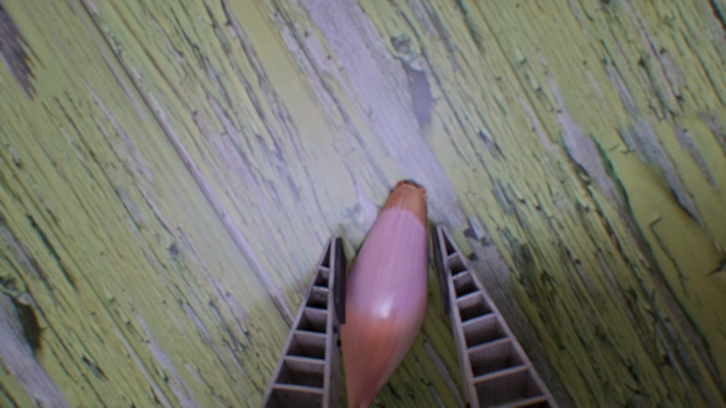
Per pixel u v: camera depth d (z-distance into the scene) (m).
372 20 0.195
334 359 0.156
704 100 0.192
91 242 0.216
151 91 0.204
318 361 0.148
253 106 0.203
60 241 0.217
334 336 0.161
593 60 0.192
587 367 0.211
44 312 0.222
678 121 0.193
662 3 0.187
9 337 0.225
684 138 0.194
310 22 0.196
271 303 0.215
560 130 0.197
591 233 0.202
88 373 0.226
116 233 0.215
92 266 0.218
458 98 0.197
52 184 0.213
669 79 0.191
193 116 0.205
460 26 0.193
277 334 0.217
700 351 0.207
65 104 0.207
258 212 0.209
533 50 0.193
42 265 0.219
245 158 0.206
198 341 0.220
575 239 0.203
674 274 0.202
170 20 0.200
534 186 0.201
